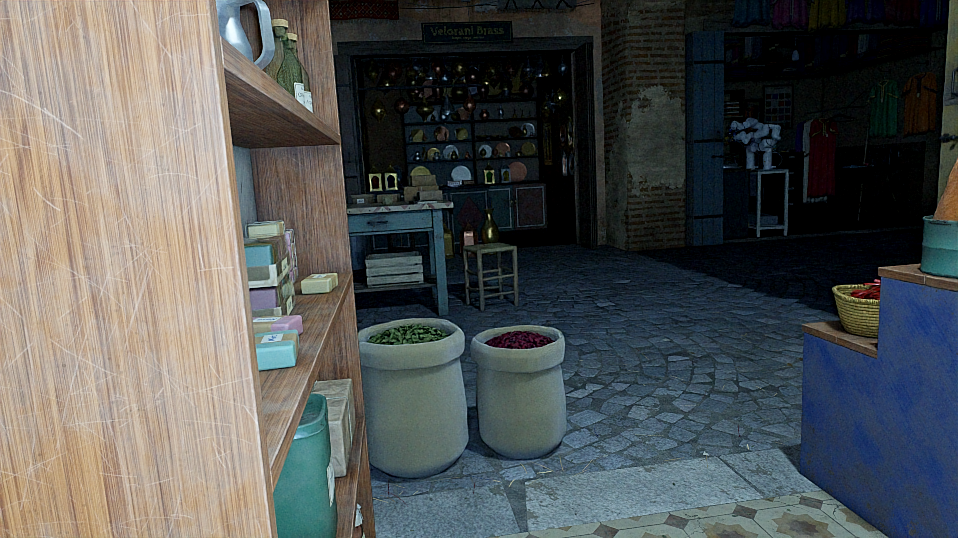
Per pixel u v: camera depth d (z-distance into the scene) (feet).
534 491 5.929
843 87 28.600
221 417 1.308
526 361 6.257
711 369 9.115
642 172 21.742
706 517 5.336
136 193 1.219
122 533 1.312
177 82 1.201
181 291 1.259
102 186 1.207
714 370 9.077
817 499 5.519
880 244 20.387
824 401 5.548
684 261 19.135
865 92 27.317
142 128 1.203
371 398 6.192
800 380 8.464
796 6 21.462
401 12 22.029
